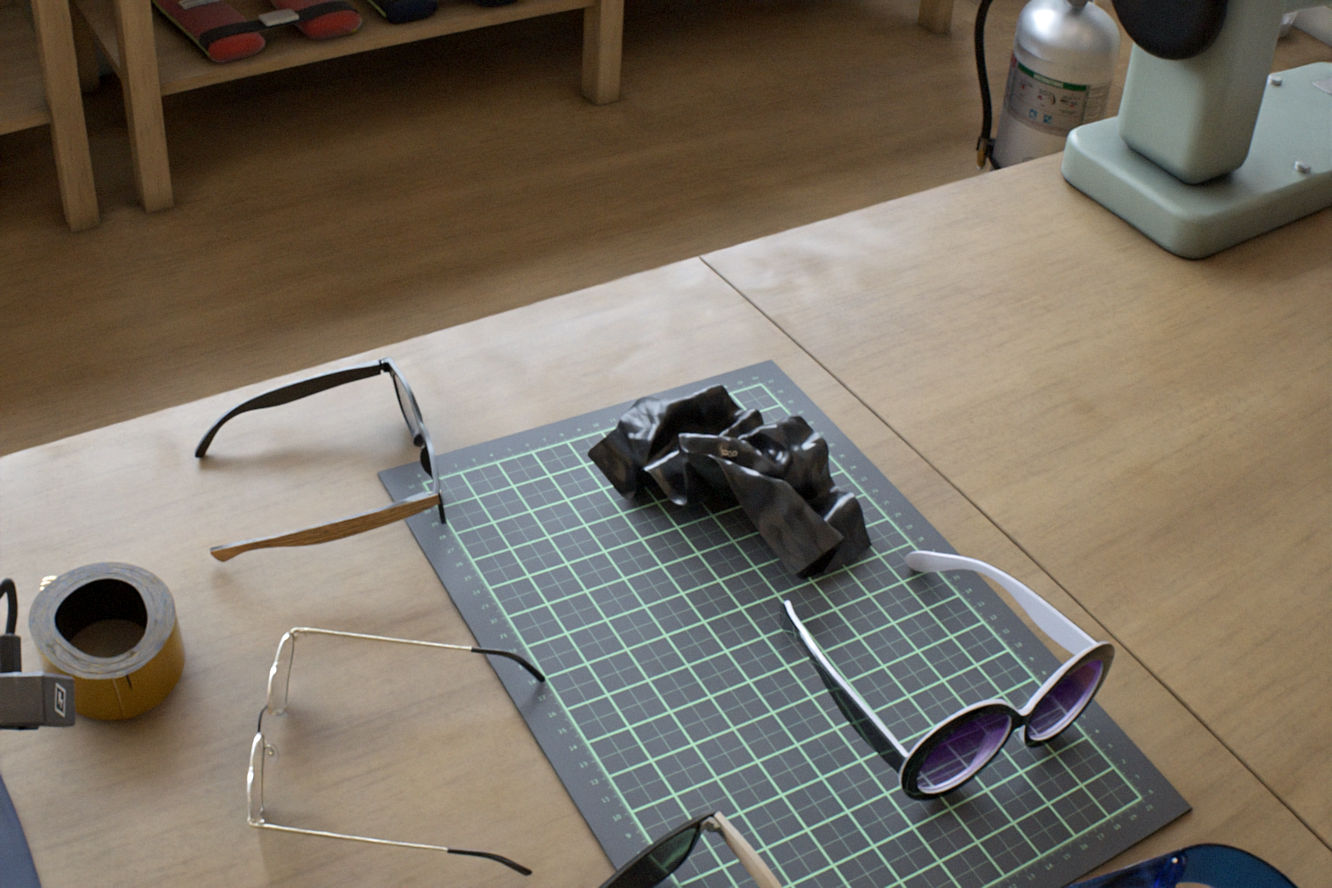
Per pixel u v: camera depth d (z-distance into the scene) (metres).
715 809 0.710
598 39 2.641
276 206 2.427
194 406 0.993
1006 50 2.964
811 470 0.888
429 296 2.202
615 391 1.001
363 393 1.003
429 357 1.036
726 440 0.884
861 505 0.896
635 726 0.758
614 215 2.390
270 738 0.757
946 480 0.920
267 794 0.726
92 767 0.738
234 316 2.165
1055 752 0.725
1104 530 0.871
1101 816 0.687
